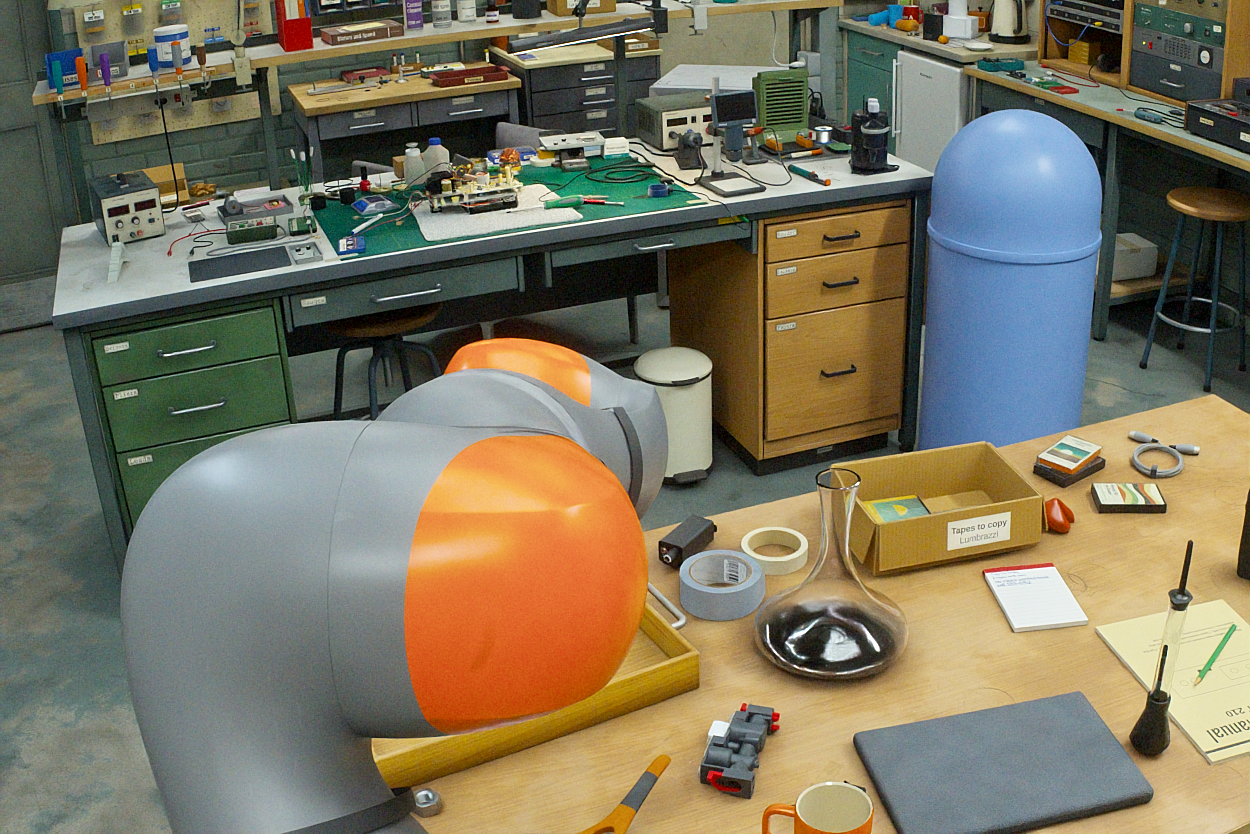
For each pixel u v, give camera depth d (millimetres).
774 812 1310
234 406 3102
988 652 1661
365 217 3342
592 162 3734
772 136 3843
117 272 3027
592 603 517
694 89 4627
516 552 502
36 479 3967
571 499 524
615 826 1374
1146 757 1449
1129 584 1780
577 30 3280
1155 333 4660
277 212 3420
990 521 1837
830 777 1464
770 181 3497
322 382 4551
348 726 527
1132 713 1524
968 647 1674
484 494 511
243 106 5074
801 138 3783
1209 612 1692
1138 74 4481
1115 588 1773
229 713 506
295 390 4500
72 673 3027
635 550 548
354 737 539
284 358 3118
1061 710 1511
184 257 3149
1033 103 4653
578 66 4967
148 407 3023
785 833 1386
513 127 4776
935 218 3383
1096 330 4598
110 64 3185
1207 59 4129
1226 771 1411
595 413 815
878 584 1821
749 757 1470
